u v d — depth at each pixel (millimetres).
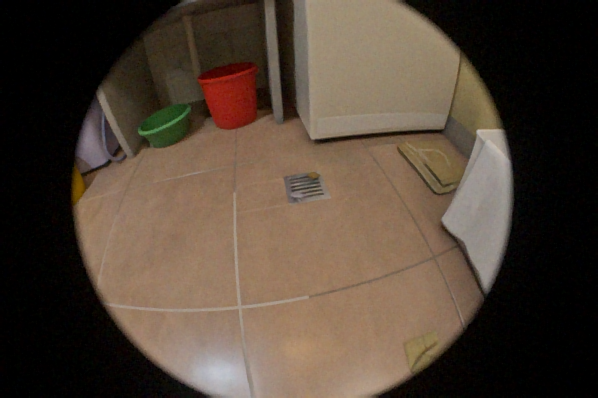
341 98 628
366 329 343
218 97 752
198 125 942
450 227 424
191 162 737
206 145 807
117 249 482
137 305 374
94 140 671
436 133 806
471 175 347
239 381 279
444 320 318
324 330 352
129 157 807
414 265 426
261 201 588
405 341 309
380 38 490
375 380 263
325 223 526
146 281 422
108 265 441
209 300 400
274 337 347
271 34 580
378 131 740
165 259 468
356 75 577
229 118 831
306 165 681
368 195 580
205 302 397
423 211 526
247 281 432
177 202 603
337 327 353
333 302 391
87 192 679
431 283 386
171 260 467
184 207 587
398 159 683
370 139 770
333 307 383
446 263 412
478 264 337
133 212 582
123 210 590
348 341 331
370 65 556
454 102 681
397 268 426
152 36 806
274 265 457
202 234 520
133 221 556
